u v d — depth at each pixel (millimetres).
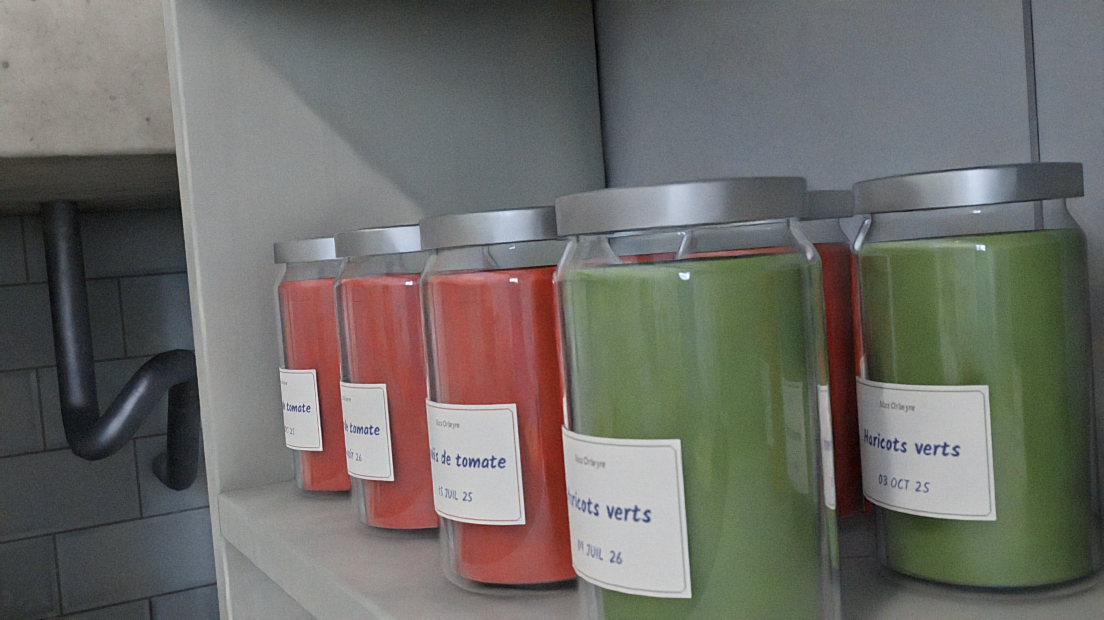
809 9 615
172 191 1102
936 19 539
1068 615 361
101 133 744
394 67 730
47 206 1118
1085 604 370
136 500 1361
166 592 1379
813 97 619
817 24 611
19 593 1298
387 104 728
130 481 1357
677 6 722
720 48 687
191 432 1236
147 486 1367
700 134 713
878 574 419
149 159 795
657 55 747
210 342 674
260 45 687
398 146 732
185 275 1388
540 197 784
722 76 688
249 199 685
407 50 734
